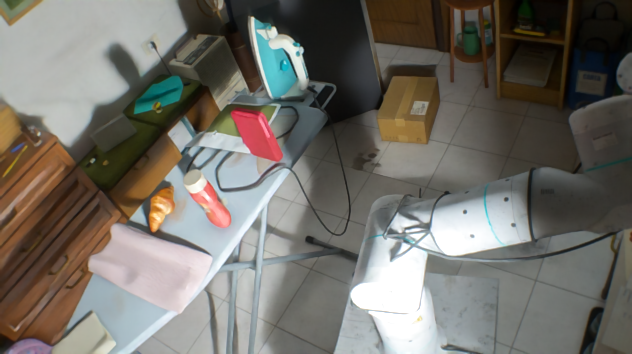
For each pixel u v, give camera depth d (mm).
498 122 2494
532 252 1976
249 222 1298
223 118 1585
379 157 2555
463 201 769
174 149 2589
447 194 832
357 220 2326
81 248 2195
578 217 666
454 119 2591
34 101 2261
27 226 1938
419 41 3029
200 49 2787
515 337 1773
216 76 2870
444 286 1207
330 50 2442
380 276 793
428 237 810
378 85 2659
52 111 2352
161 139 2485
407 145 2558
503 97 2602
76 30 2350
